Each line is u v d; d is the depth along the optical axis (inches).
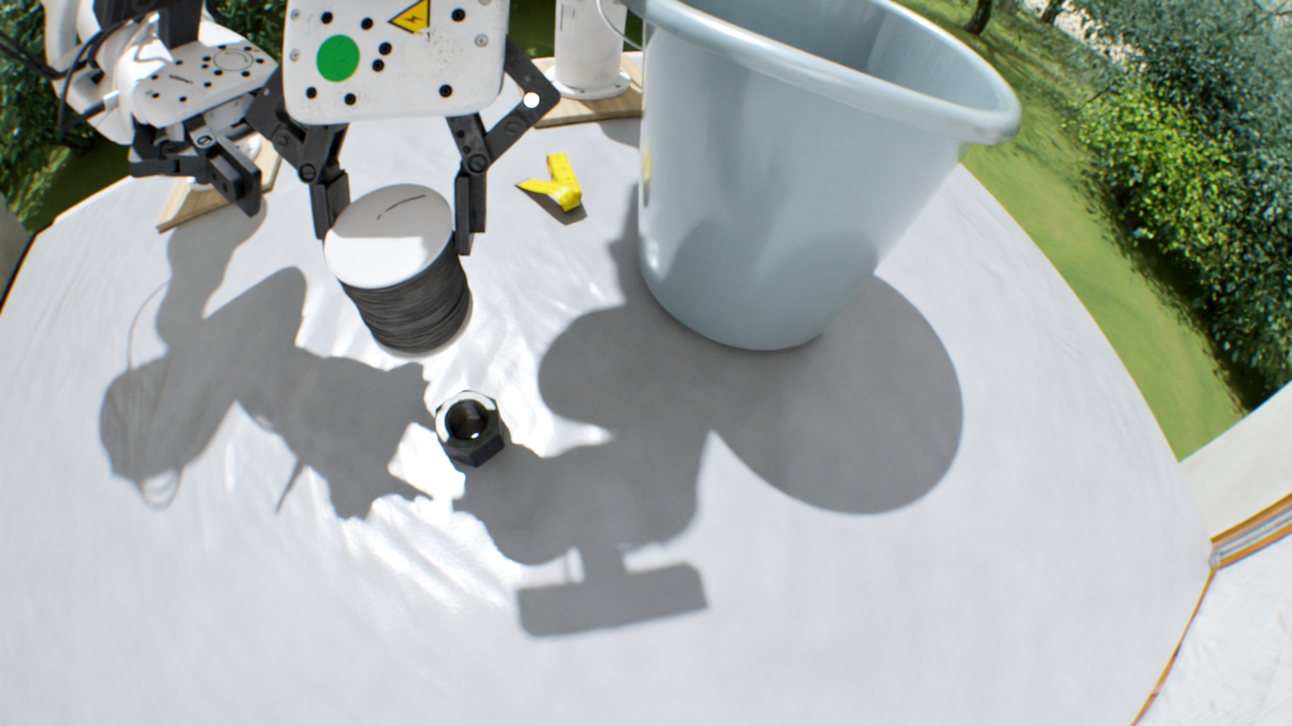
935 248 22.13
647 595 12.10
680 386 15.82
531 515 12.92
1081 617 12.09
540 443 14.15
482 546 12.23
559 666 10.75
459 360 15.31
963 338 18.88
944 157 9.37
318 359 14.54
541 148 22.20
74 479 9.64
